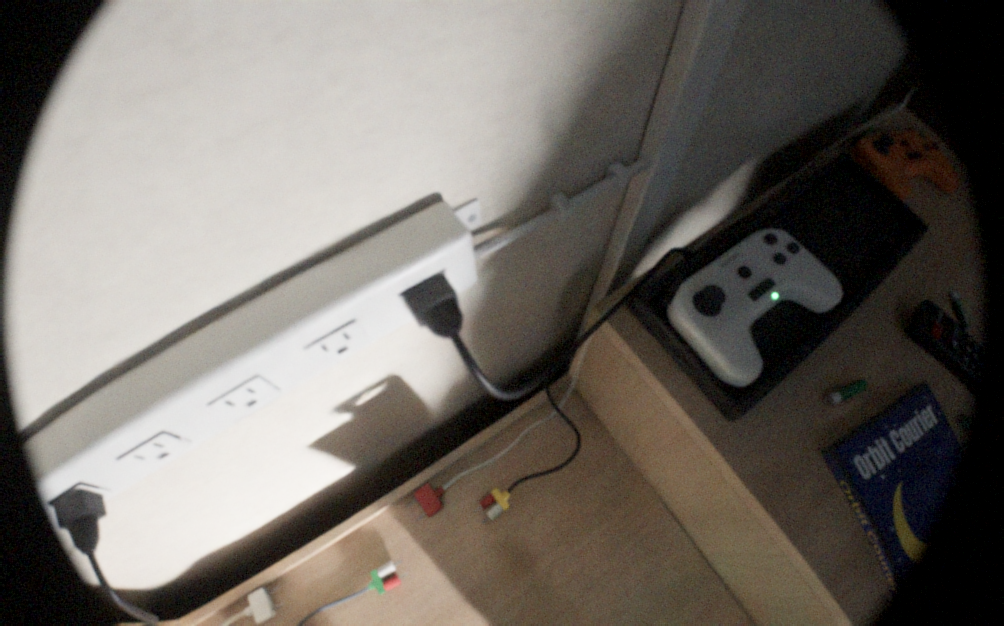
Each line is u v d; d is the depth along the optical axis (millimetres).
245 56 134
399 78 175
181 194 156
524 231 295
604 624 435
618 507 493
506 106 221
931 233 426
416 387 436
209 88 134
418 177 223
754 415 342
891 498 290
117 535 309
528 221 300
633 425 455
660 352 371
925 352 360
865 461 305
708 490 375
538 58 208
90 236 143
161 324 194
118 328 180
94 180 131
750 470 321
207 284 194
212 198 165
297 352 218
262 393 223
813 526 298
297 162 177
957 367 335
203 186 159
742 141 443
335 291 214
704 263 386
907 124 517
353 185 203
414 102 188
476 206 263
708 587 447
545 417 546
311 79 154
